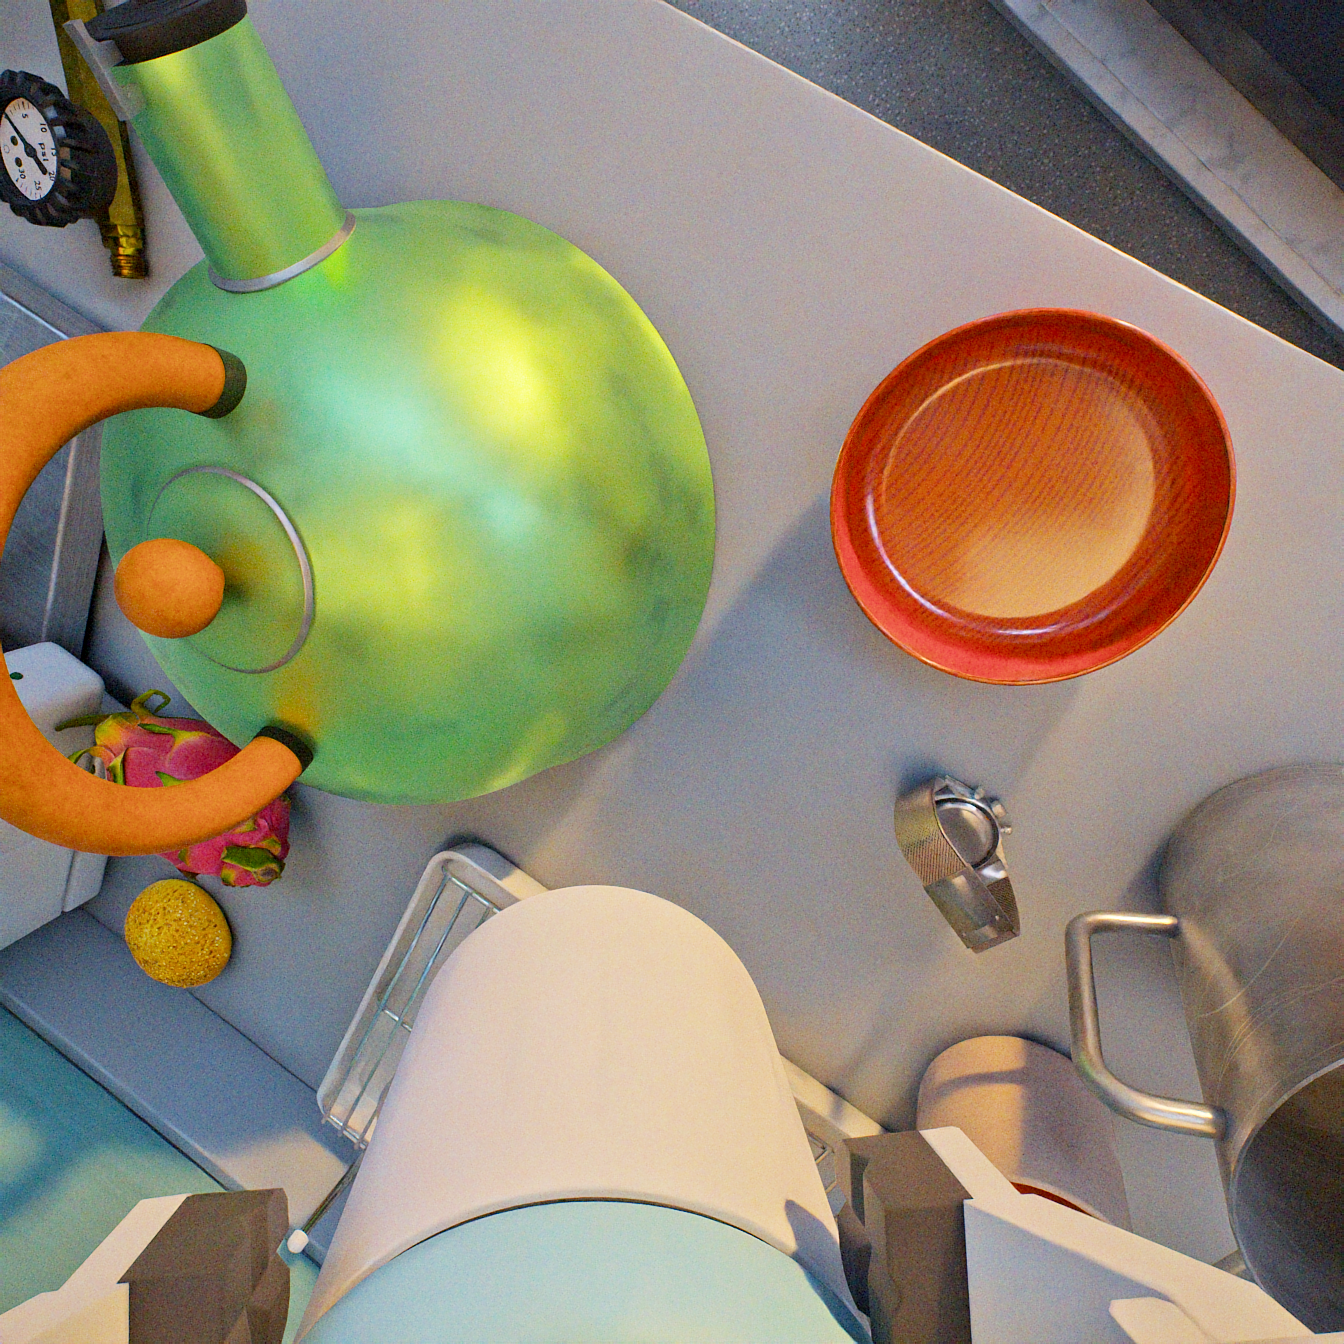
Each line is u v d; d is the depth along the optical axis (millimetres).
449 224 295
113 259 387
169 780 417
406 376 255
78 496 426
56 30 357
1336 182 800
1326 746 295
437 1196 98
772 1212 100
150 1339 78
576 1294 79
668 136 305
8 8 382
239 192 246
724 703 370
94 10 357
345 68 338
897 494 310
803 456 325
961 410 294
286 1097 553
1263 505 279
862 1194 94
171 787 261
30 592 453
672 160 307
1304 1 703
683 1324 79
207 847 420
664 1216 90
